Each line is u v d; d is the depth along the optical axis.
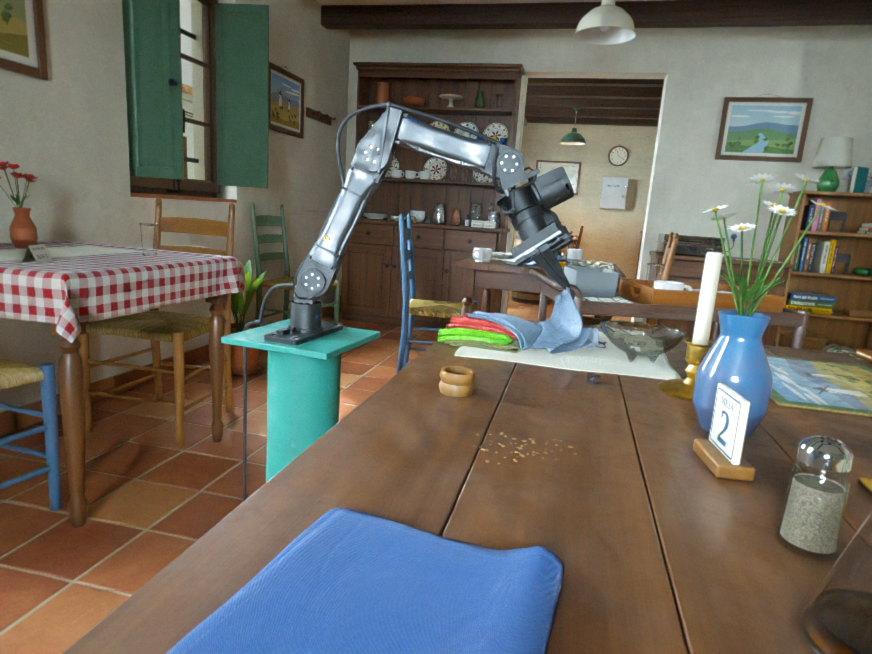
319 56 4.554
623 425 0.688
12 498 1.858
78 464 1.684
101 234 2.668
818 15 3.761
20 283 1.546
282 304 4.403
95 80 2.551
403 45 4.969
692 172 4.618
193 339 3.400
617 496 0.508
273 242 4.030
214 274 2.130
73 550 1.613
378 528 0.421
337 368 1.164
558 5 4.102
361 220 4.839
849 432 0.721
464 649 0.308
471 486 0.508
